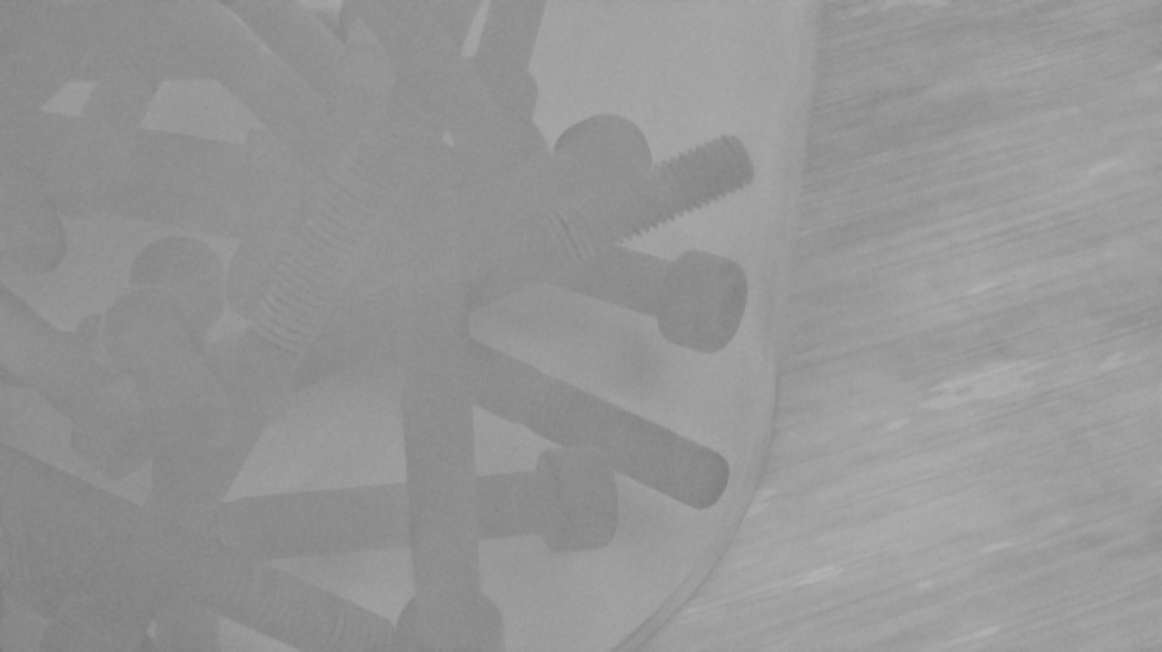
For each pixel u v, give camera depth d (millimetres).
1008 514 427
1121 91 503
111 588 385
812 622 412
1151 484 431
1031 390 447
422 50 430
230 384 379
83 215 421
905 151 491
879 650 408
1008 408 444
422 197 343
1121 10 521
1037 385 448
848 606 414
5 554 388
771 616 413
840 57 511
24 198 432
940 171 487
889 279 467
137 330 405
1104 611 412
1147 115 498
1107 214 478
